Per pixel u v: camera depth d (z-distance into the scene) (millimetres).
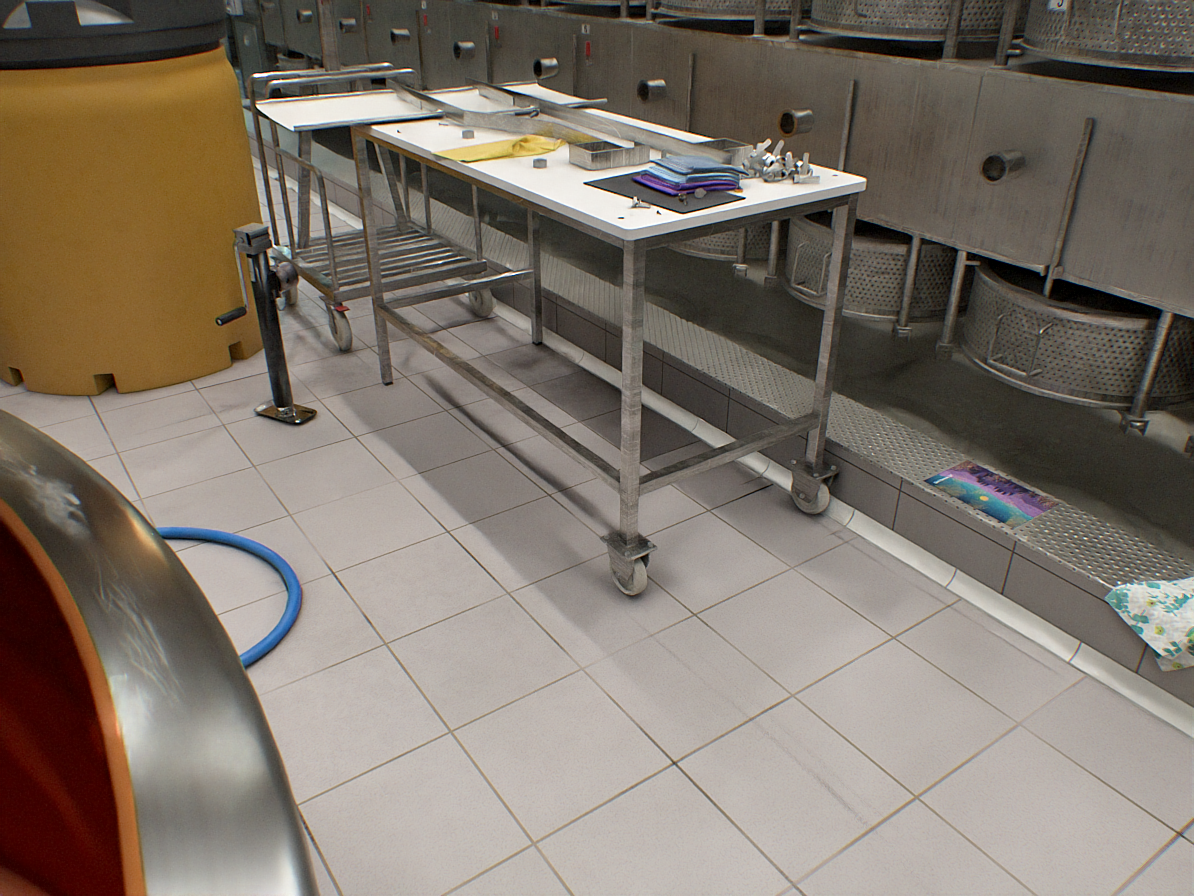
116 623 647
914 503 2198
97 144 2700
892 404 2879
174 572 698
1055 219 2241
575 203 1860
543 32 3769
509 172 2086
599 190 1947
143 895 467
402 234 3833
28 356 2987
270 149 5536
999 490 2146
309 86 3401
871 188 2658
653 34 3232
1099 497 2416
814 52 2689
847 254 2093
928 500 2160
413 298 3016
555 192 1934
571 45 3638
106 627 644
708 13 2938
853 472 2333
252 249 2605
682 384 2820
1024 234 2316
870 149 2623
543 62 3712
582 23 3543
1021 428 2742
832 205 2000
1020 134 2253
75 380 3004
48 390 3035
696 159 2002
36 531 746
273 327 2751
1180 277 2046
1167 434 2709
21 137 2637
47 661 858
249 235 2589
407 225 3838
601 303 3190
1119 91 2040
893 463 2254
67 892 1271
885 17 2424
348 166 4951
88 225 2784
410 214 3945
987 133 2322
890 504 2261
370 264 2887
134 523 754
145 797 520
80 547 725
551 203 1890
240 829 500
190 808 512
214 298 3097
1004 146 2295
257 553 2255
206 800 517
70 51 2582
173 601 667
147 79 2735
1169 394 2260
